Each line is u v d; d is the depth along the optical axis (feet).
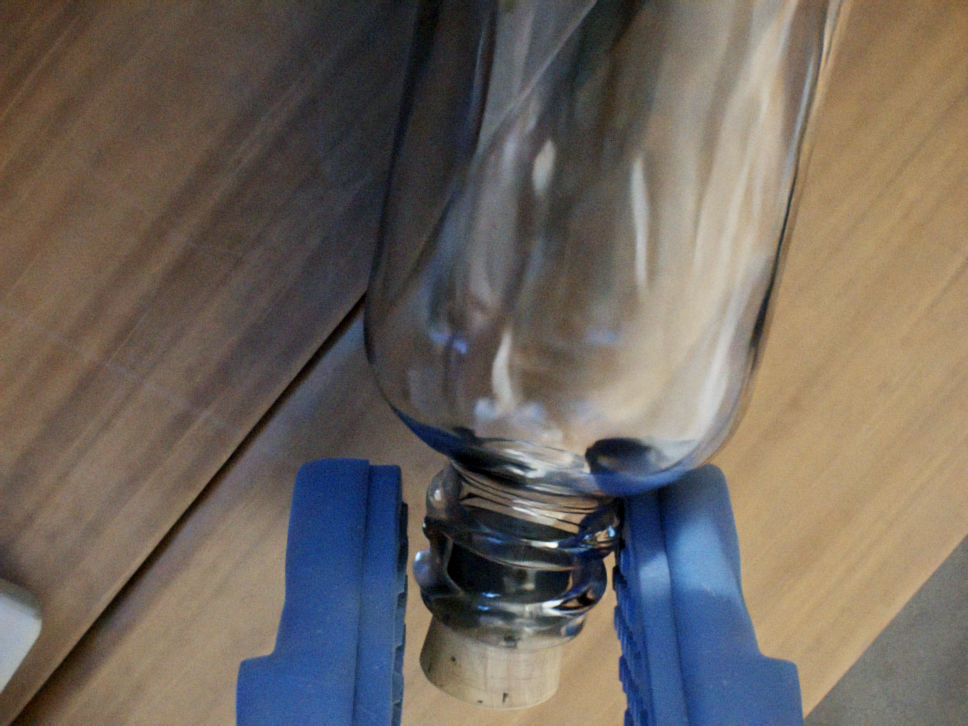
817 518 0.842
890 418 0.833
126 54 0.674
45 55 0.665
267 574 0.769
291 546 0.686
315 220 0.719
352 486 0.706
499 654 0.701
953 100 0.782
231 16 0.680
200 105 0.689
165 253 0.706
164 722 0.781
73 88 0.673
